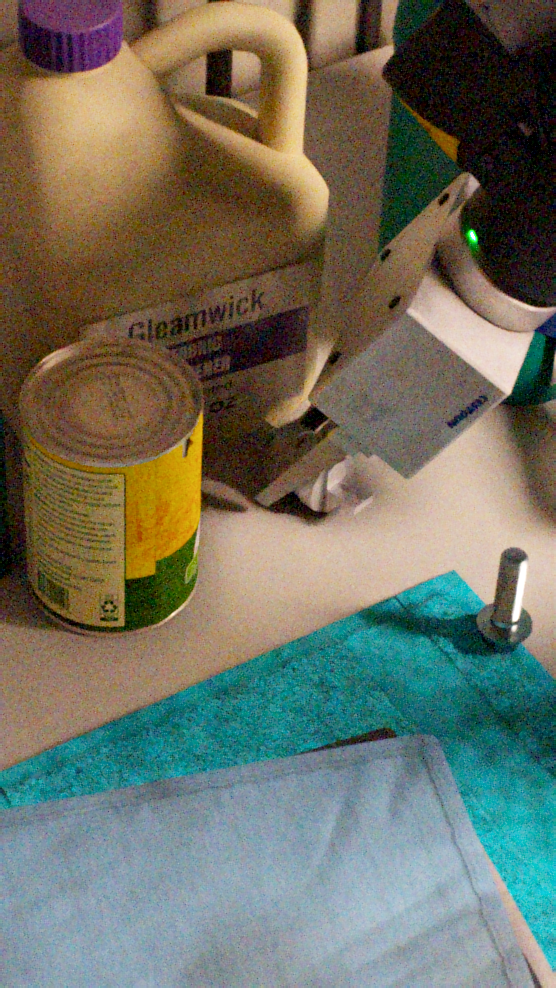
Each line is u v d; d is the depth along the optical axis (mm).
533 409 1185
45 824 995
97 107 1022
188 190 1056
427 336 996
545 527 1131
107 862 982
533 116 959
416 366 1007
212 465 1151
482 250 1000
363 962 954
